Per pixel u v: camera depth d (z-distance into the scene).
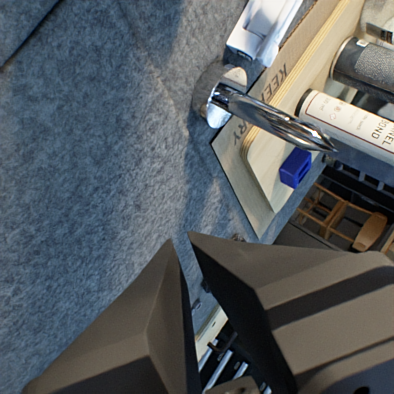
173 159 0.429
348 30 0.603
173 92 0.381
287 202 0.884
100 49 0.284
